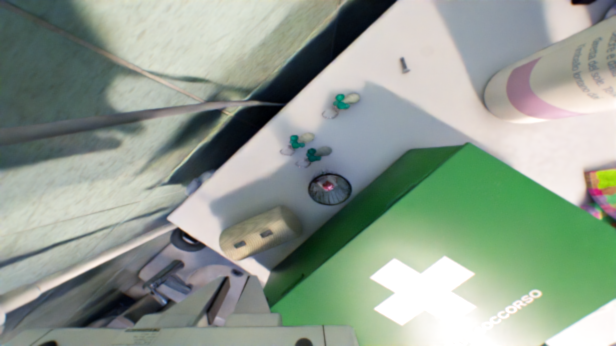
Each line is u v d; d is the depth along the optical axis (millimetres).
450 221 136
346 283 148
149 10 102
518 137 198
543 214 130
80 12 85
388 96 202
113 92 123
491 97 184
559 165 198
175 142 218
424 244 139
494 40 187
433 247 139
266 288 198
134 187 235
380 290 147
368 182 215
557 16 181
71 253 259
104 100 124
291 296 153
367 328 152
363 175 215
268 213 197
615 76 111
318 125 211
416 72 196
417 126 203
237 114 268
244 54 180
